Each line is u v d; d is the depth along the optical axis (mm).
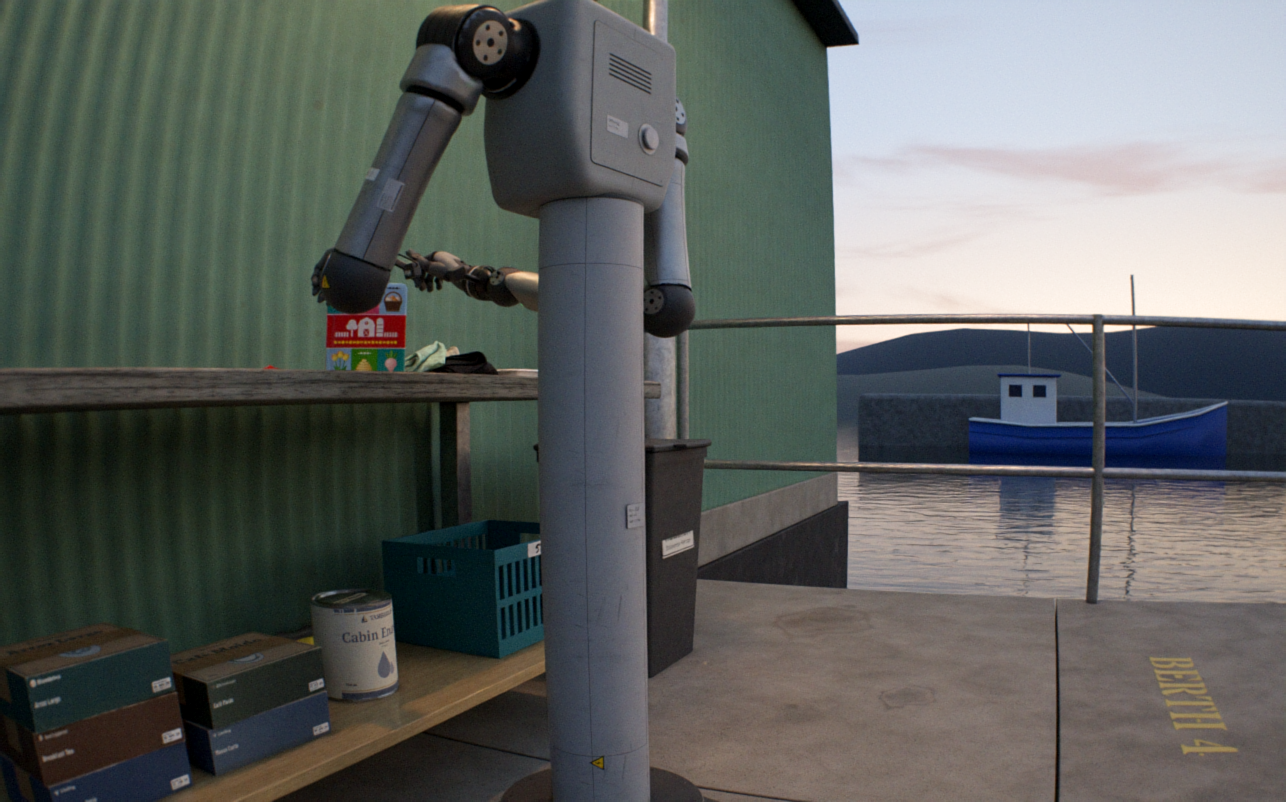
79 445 1308
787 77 5365
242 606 1694
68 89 1181
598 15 1119
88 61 1202
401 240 1079
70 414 1292
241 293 1683
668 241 1372
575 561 1204
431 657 1711
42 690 782
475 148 2432
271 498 1795
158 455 1501
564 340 1185
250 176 1669
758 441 4902
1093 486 3120
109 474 1379
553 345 1194
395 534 2178
